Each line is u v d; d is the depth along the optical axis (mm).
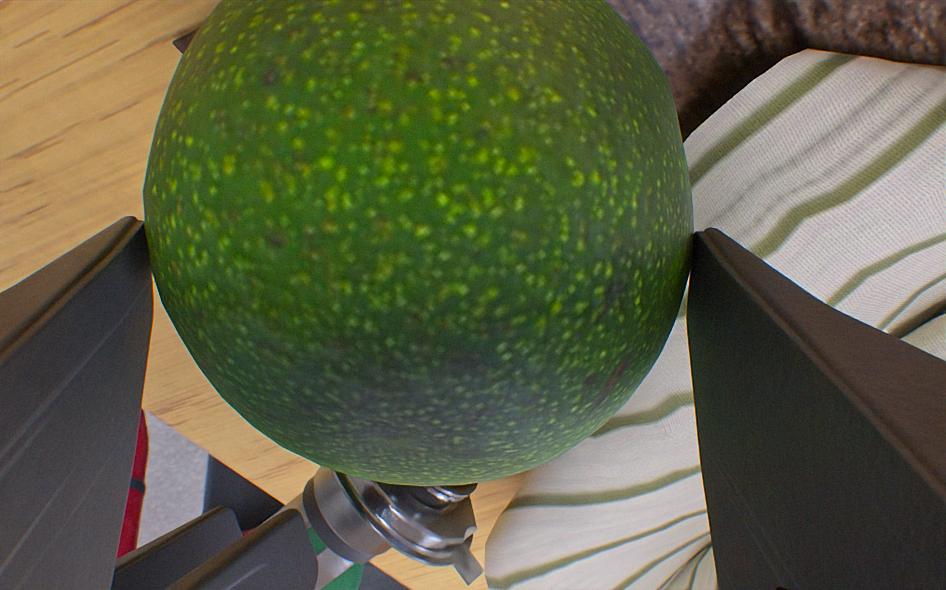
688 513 242
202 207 114
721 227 192
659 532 251
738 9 181
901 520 86
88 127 196
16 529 100
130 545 985
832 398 99
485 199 109
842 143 180
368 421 119
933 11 183
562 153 113
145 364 137
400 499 232
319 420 120
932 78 182
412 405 116
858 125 179
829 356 103
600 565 262
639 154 121
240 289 113
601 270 115
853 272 192
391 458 126
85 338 115
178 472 1891
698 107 197
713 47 187
